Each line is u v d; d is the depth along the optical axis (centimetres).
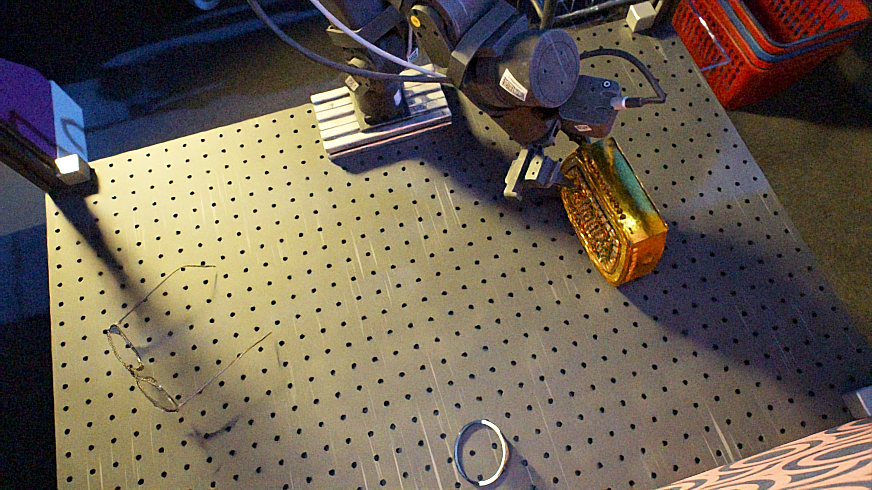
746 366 63.0
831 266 146.8
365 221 71.4
